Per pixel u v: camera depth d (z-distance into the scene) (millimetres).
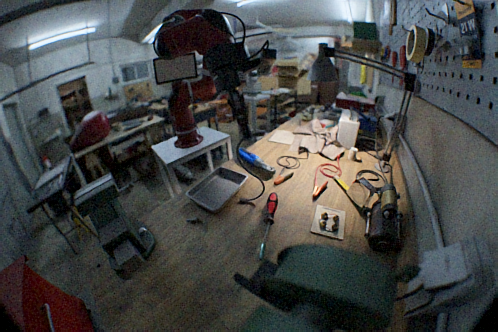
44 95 1678
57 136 2180
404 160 410
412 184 305
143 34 3015
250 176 589
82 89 3519
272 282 135
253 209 445
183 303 207
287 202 457
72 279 572
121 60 3107
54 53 1571
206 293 233
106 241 219
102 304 150
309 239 335
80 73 2332
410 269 69
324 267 107
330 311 95
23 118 1277
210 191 509
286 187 518
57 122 2126
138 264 233
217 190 513
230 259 307
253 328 88
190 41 314
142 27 2847
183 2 1844
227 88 331
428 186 216
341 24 3209
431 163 224
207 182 546
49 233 868
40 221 948
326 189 486
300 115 1185
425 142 272
